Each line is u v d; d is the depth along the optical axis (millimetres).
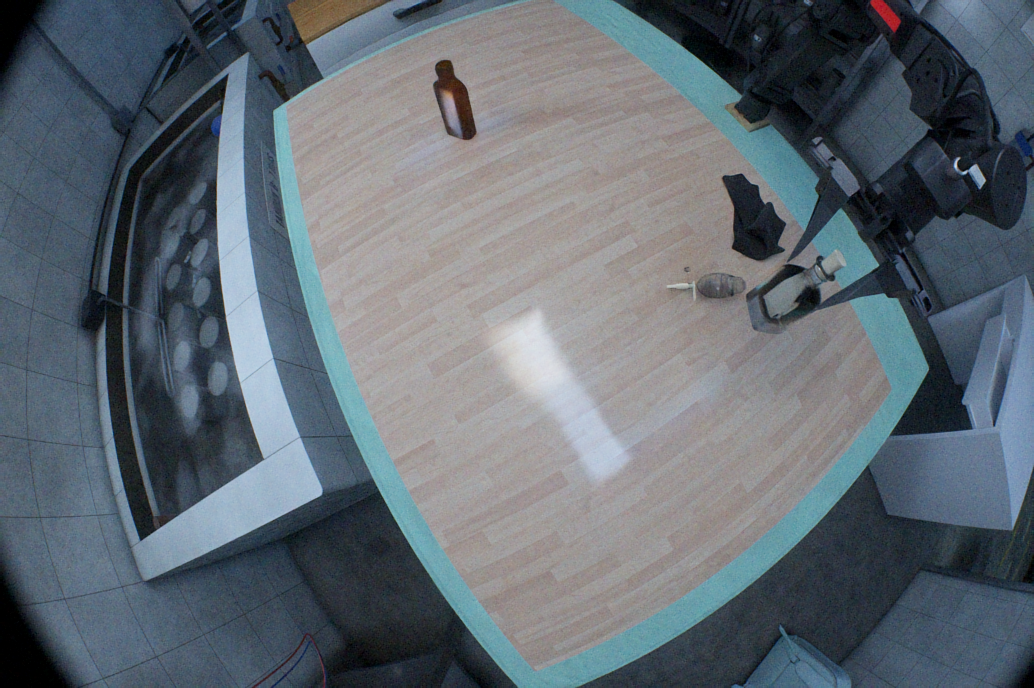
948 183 103
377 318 492
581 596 389
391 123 596
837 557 984
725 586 384
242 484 449
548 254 515
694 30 1822
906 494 871
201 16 1257
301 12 773
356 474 580
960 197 99
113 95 594
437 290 502
